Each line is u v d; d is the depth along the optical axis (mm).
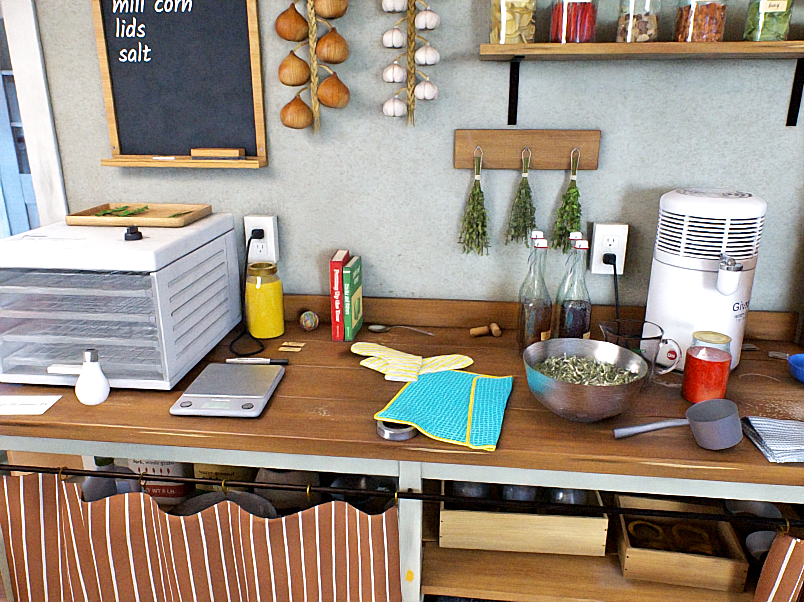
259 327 1514
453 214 1538
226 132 1533
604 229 1462
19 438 1210
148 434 1119
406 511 1153
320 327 1605
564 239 1525
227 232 1513
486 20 1397
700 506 1344
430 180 1519
